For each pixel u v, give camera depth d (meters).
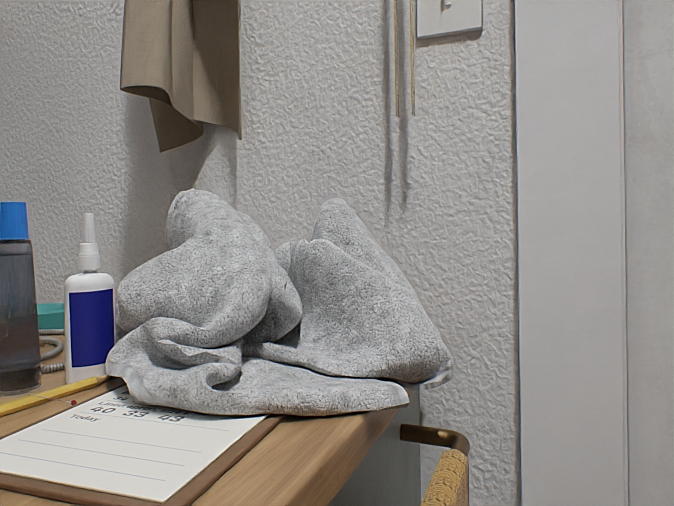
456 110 0.587
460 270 0.587
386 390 0.369
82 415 0.352
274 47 0.677
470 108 0.581
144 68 0.592
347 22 0.637
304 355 0.417
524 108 0.541
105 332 0.449
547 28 0.532
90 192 0.806
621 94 0.523
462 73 0.583
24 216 0.429
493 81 0.571
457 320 0.589
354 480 0.378
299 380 0.389
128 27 0.603
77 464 0.278
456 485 0.384
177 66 0.650
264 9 0.682
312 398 0.350
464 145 0.584
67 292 0.438
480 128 0.577
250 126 0.692
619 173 0.508
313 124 0.656
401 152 0.612
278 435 0.325
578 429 0.525
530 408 0.543
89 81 0.804
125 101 0.776
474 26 0.573
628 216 0.542
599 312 0.516
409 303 0.430
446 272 0.593
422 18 0.595
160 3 0.598
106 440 0.309
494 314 0.573
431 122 0.598
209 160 0.719
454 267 0.590
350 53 0.635
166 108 0.715
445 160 0.592
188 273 0.421
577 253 0.523
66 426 0.332
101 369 0.446
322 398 0.352
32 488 0.256
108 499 0.244
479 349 0.580
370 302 0.431
